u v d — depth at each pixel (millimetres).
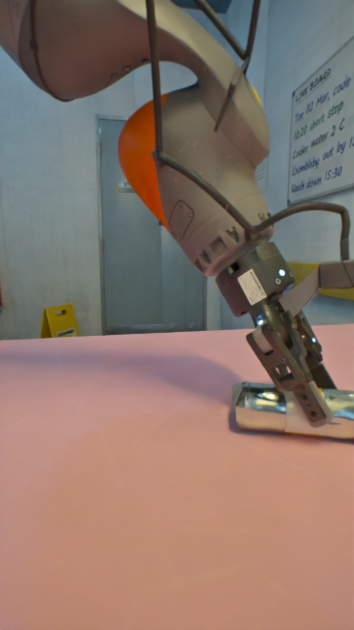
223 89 283
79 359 566
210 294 3220
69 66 295
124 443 313
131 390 436
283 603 170
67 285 2936
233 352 605
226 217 306
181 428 340
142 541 205
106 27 277
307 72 1702
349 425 300
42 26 274
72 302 2968
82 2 266
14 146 2677
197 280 3168
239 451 300
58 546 202
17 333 2912
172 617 163
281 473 269
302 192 1758
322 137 1575
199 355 587
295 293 314
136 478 263
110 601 171
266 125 319
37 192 2766
